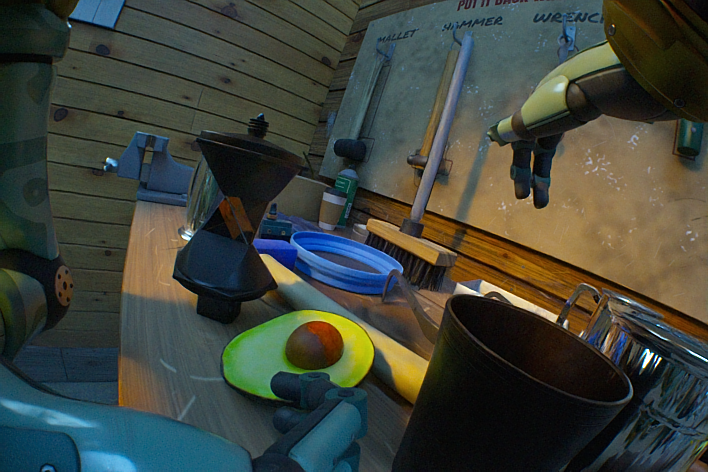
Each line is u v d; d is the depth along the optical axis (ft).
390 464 0.406
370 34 2.900
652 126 1.018
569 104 0.298
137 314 0.550
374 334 0.672
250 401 0.460
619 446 0.256
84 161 1.959
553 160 1.484
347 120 3.021
